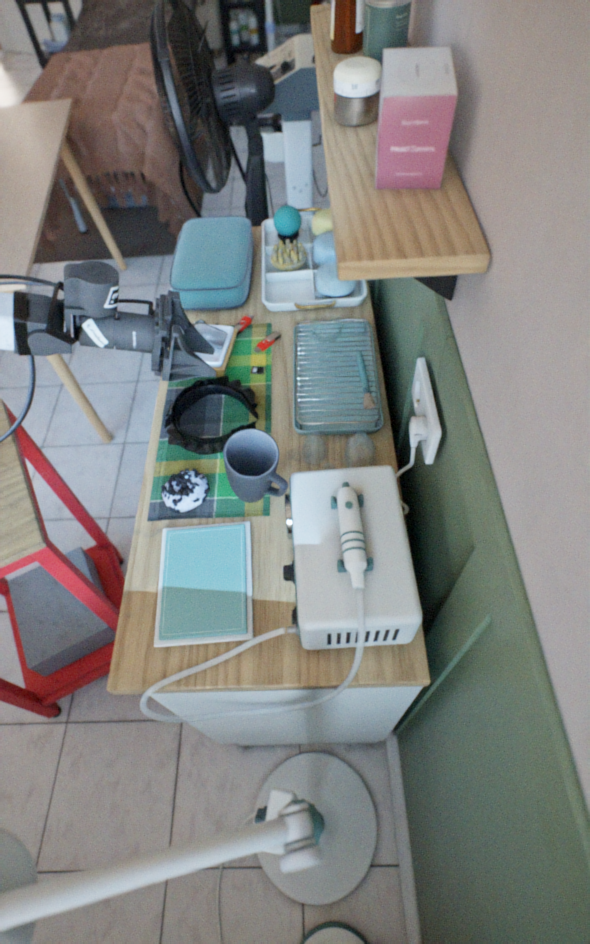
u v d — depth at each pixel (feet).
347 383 3.494
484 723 2.045
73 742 4.743
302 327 3.777
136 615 2.682
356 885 4.005
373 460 3.143
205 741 4.686
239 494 2.821
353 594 2.282
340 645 2.440
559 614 1.370
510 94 1.540
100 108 7.572
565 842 1.330
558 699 1.398
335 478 2.627
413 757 3.703
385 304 4.078
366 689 2.654
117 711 4.871
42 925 4.043
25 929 1.625
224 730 3.773
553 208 1.306
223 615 2.607
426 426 2.523
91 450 6.647
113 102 7.677
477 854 2.229
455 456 2.179
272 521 2.948
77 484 6.361
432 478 2.756
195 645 2.579
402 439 3.579
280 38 14.506
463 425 2.045
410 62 1.876
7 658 5.210
